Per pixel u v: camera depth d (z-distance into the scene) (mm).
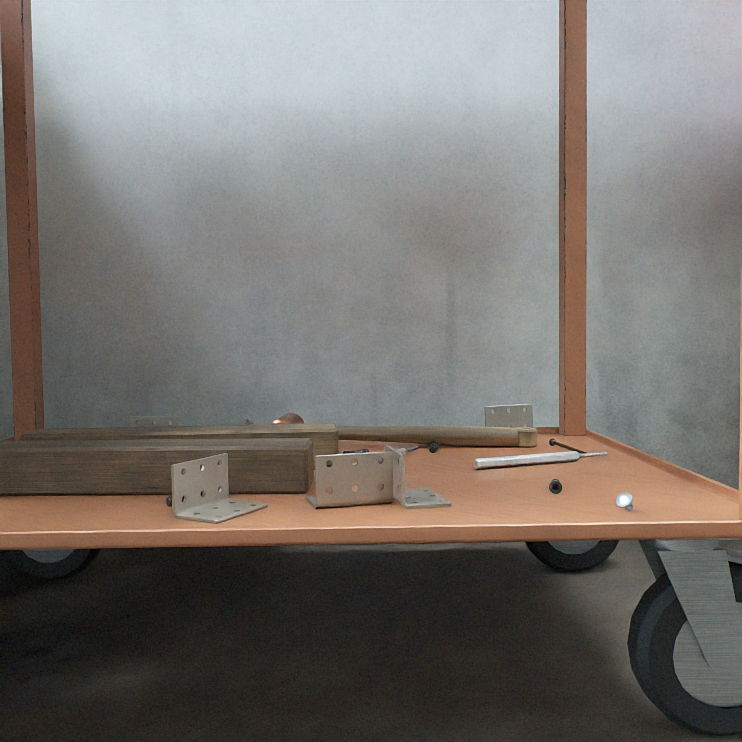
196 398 1050
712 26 1038
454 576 919
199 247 1041
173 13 1026
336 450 739
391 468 584
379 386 1053
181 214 1038
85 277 1040
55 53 1026
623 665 668
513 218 1046
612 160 1044
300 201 1040
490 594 854
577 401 956
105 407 1049
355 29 1031
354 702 606
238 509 562
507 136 1040
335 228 1042
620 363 1057
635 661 549
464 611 802
